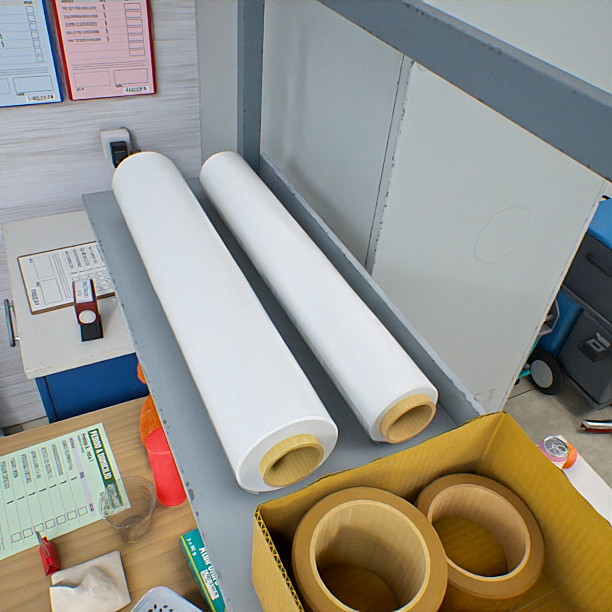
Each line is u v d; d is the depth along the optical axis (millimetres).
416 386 546
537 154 872
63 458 1126
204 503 522
